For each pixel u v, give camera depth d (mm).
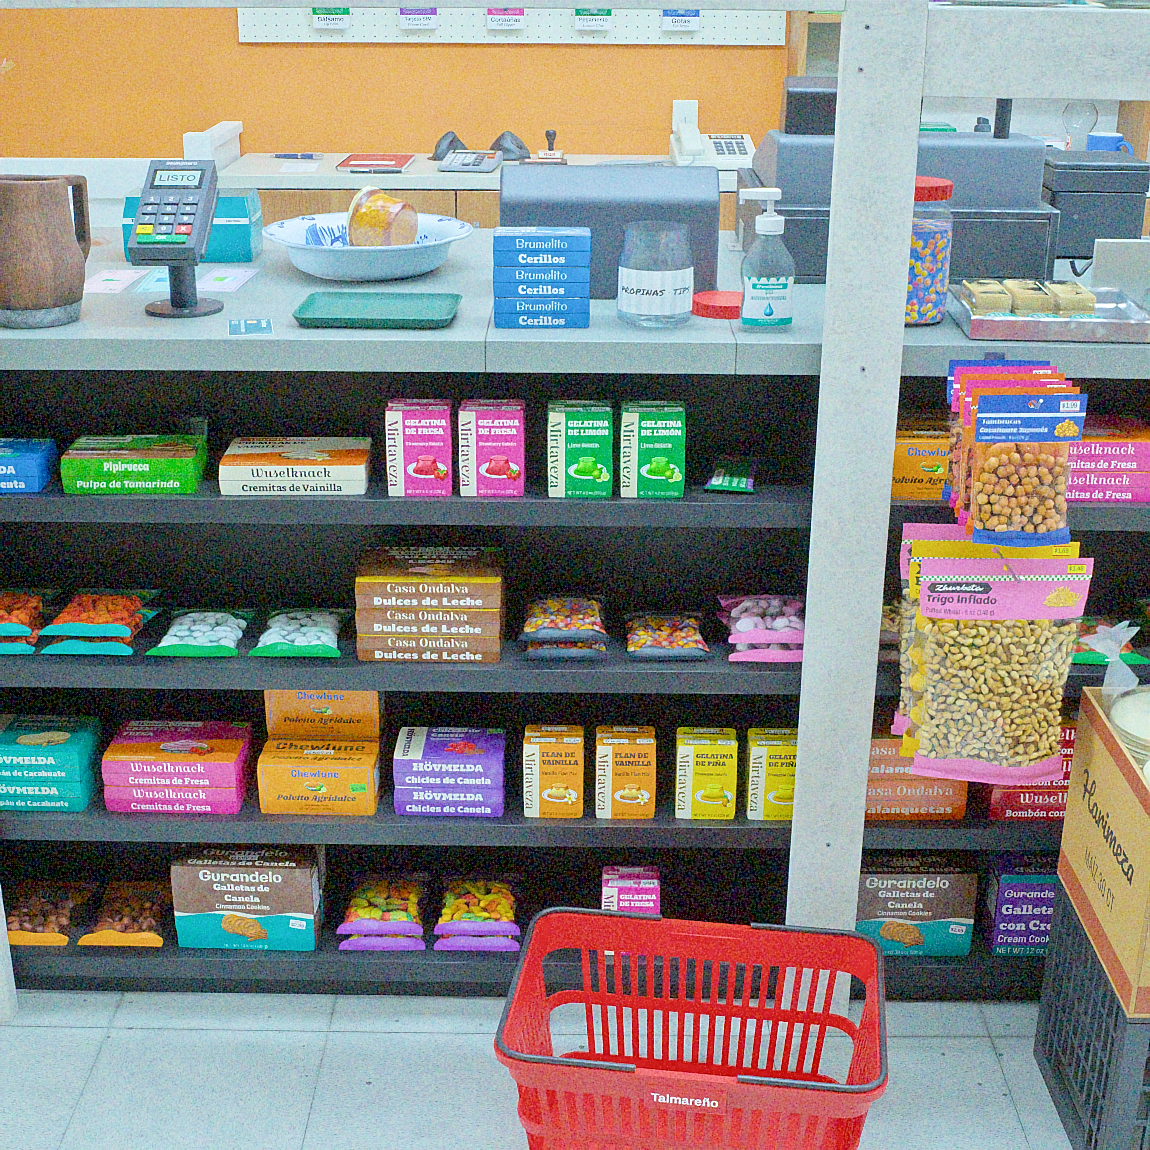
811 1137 2092
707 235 2179
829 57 3935
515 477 2092
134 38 3937
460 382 2236
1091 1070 2020
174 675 2164
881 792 2251
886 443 1986
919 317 2058
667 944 2145
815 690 2106
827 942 2112
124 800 2267
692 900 2481
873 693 2107
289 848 2365
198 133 3647
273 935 2343
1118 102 3966
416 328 2040
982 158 2273
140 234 2021
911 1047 2268
